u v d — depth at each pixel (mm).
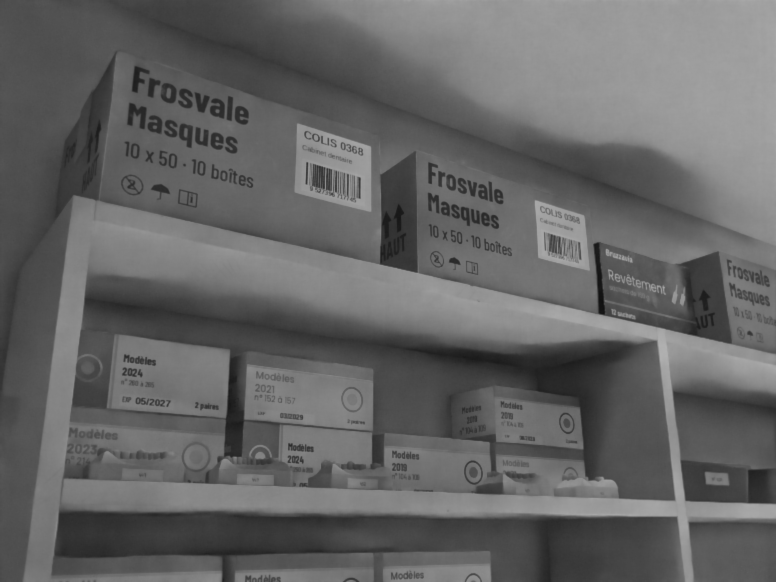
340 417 847
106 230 644
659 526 962
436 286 815
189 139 700
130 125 672
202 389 767
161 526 808
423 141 1170
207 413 764
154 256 703
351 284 783
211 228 681
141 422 723
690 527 1298
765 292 1211
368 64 1051
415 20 963
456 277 845
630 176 1380
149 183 667
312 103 1066
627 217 1420
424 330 956
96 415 702
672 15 956
